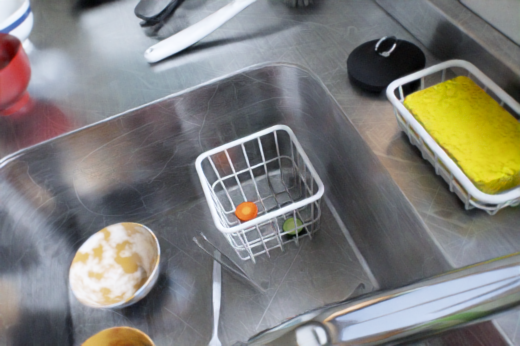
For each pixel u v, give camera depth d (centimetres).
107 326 54.9
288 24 56.1
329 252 55.6
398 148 40.5
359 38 51.7
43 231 56.5
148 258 57.7
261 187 64.1
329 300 51.8
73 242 61.0
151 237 55.4
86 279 55.3
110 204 59.8
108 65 57.8
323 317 15.1
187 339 52.0
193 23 60.4
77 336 54.8
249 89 54.2
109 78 55.9
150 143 55.0
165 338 52.5
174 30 60.2
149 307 55.4
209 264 57.7
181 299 55.3
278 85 54.2
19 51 51.0
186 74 53.5
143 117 52.1
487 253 32.8
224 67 52.9
